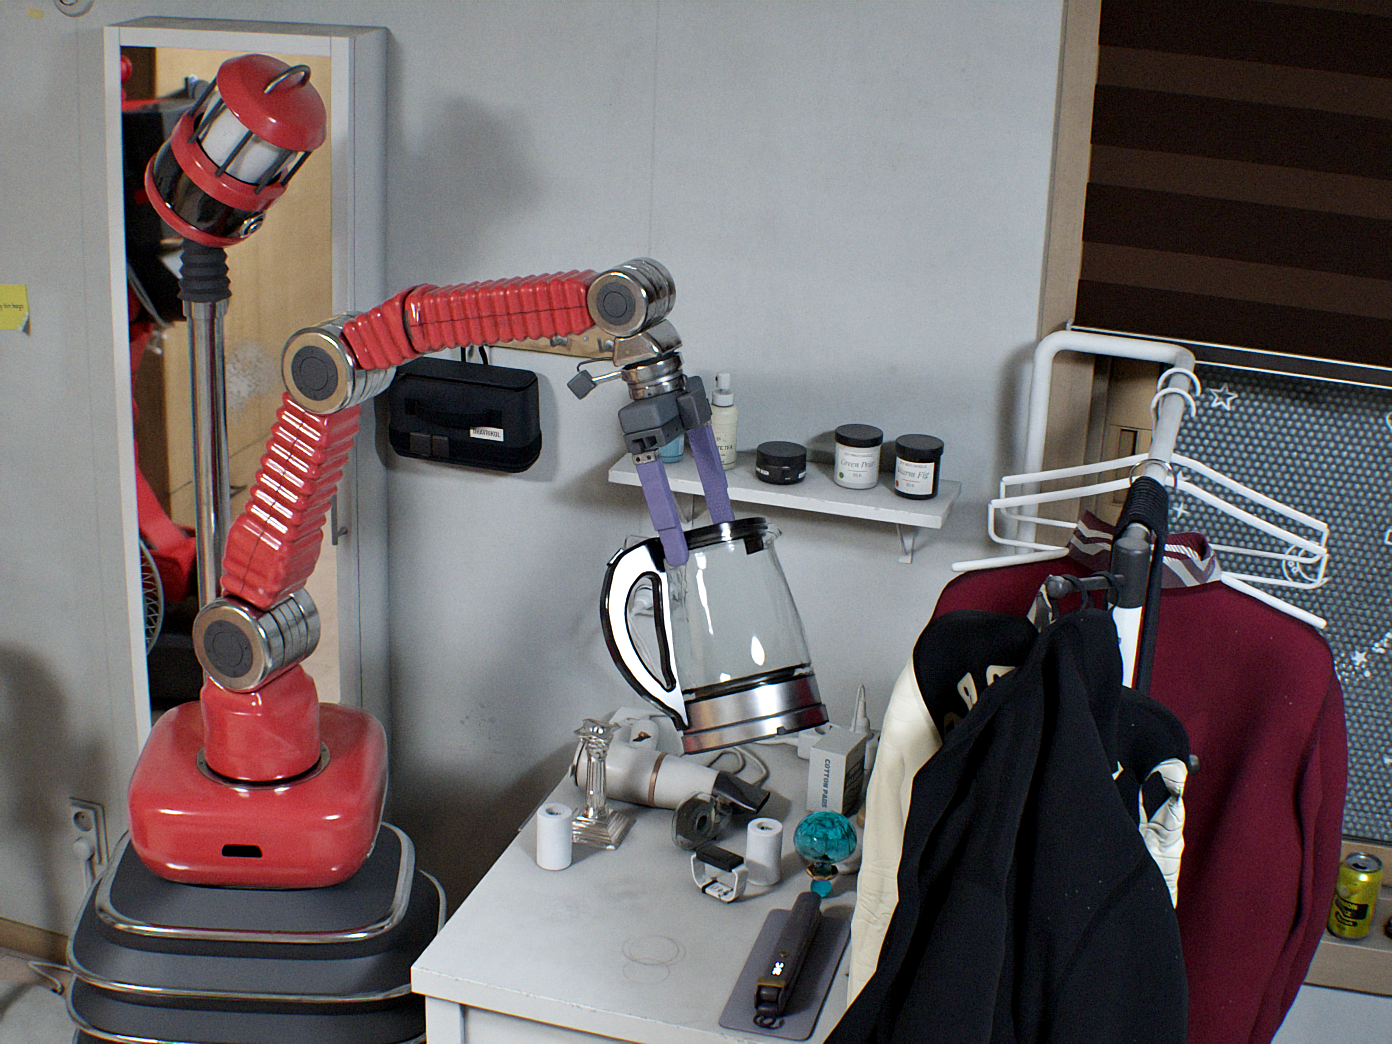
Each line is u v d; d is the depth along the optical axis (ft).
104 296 10.331
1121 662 6.017
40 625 11.161
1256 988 7.281
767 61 8.882
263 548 8.159
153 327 9.821
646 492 7.177
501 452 9.583
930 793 6.076
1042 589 6.253
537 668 10.236
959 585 7.279
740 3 8.833
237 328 9.674
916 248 8.950
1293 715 6.942
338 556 9.900
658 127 9.134
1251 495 8.091
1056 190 8.624
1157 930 6.131
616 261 9.406
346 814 8.425
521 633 10.199
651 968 7.855
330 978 8.511
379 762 8.878
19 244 10.396
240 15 9.585
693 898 8.359
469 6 9.219
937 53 8.639
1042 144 8.627
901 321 9.080
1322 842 7.147
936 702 6.429
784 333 9.268
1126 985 6.144
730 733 7.126
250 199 8.126
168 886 8.548
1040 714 5.988
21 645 11.254
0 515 11.004
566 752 10.343
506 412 9.502
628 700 10.134
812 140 8.936
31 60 10.022
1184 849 7.397
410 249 9.708
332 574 9.952
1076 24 8.365
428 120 9.465
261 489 8.114
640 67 9.068
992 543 9.283
